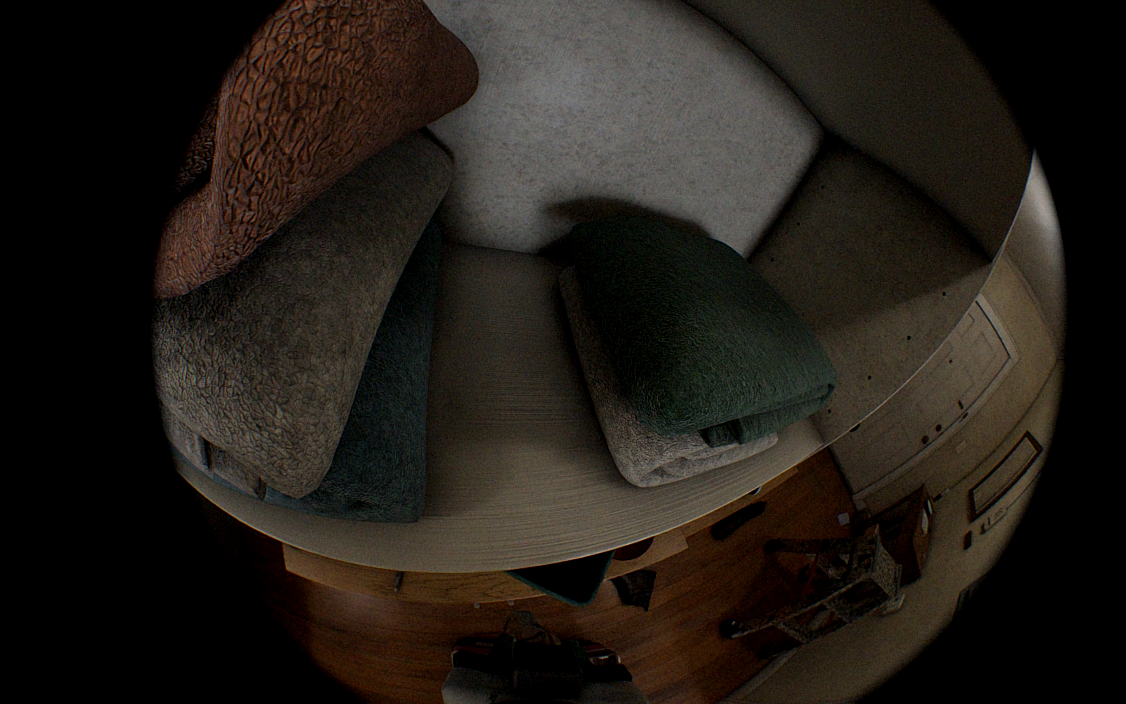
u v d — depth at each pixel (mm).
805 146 260
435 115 60
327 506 59
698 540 1157
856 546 645
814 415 277
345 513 68
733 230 339
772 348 154
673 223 309
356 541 66
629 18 138
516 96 172
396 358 105
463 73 65
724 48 166
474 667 51
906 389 1502
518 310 222
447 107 68
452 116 165
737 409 115
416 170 121
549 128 200
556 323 229
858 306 242
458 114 166
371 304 71
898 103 80
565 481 142
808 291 303
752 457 204
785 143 255
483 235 255
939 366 1221
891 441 1525
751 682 409
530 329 213
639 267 173
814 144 259
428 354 136
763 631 731
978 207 67
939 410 1147
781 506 1465
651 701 375
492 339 191
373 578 190
